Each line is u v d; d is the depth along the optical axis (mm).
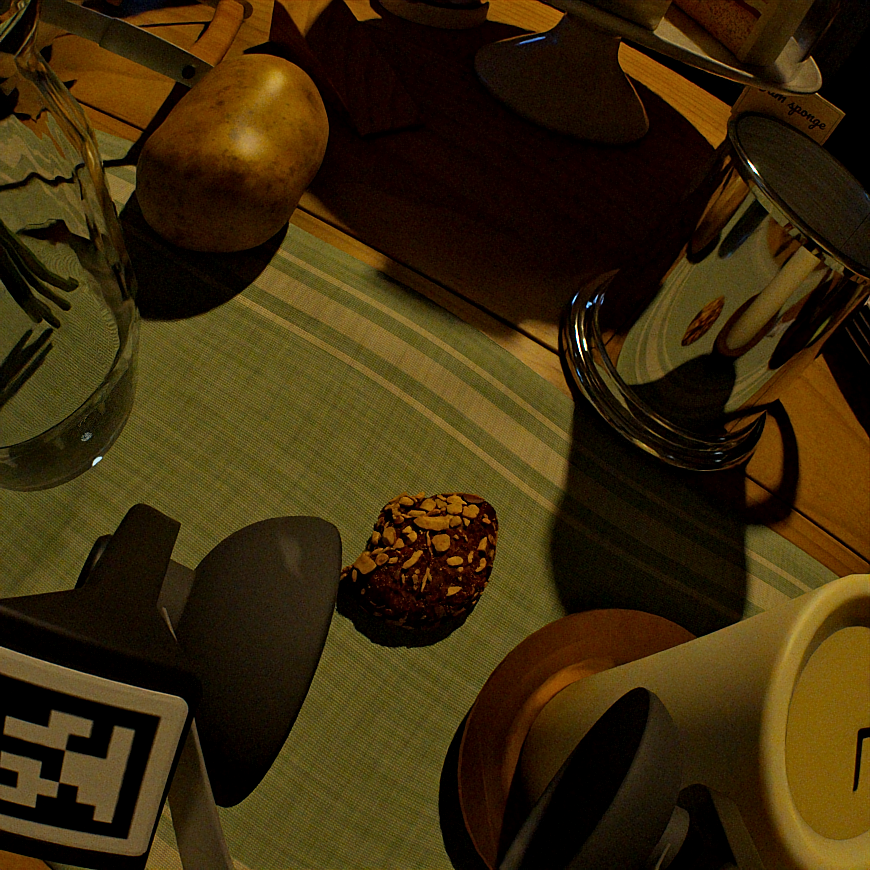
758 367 213
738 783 88
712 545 245
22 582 170
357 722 181
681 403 240
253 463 214
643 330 236
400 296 264
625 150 375
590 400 259
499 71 361
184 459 207
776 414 295
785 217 168
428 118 336
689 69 2308
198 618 61
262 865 150
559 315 284
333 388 236
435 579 195
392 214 289
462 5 391
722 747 96
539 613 214
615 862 57
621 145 372
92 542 184
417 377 247
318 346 242
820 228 229
